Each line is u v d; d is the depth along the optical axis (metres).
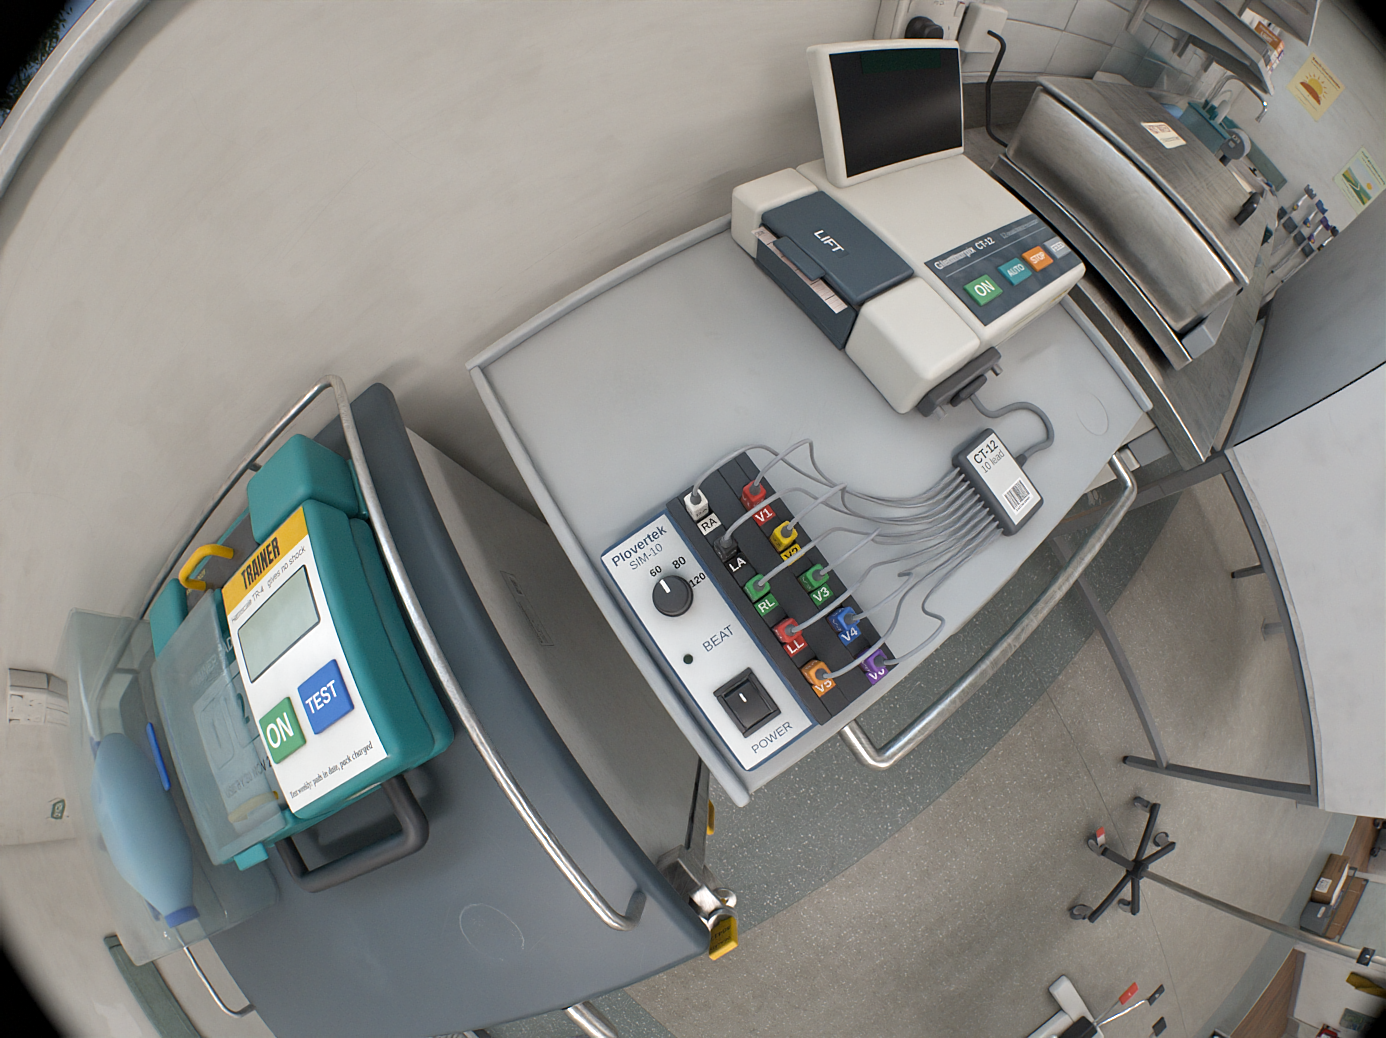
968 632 1.195
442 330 0.384
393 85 0.166
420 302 0.339
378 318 0.319
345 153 0.184
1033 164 0.390
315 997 0.181
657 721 0.635
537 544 0.648
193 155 0.096
